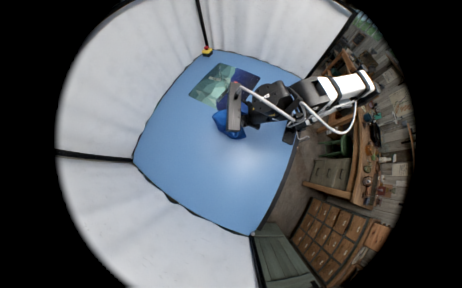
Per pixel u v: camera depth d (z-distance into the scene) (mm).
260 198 424
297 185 1112
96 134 198
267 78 574
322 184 830
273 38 416
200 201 419
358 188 367
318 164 1045
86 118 132
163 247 155
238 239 346
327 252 342
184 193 426
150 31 213
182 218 335
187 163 459
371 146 371
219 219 400
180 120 508
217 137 487
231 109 204
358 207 478
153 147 474
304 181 1087
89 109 135
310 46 343
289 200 1071
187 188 432
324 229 556
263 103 158
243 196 427
